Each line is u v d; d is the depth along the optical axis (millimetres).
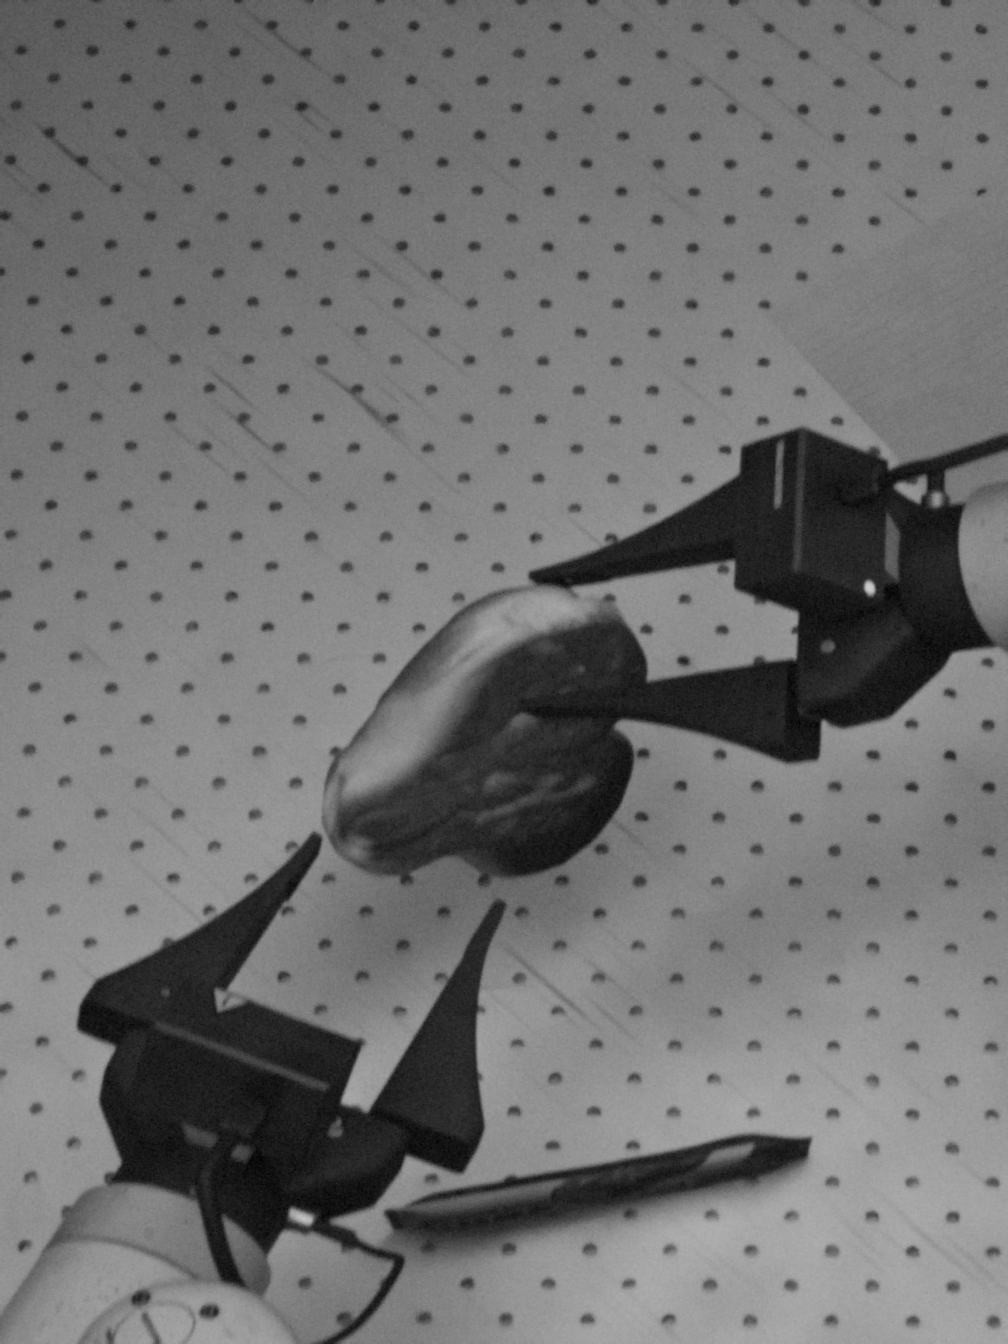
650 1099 1770
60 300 1924
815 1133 1764
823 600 1394
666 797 1825
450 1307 1734
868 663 1436
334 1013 1785
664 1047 1779
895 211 1944
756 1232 1747
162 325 1919
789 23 1985
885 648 1435
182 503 1882
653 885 1809
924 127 1962
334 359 1912
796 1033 1782
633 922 1802
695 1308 1734
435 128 1961
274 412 1901
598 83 1971
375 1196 1406
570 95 1969
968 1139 1763
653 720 1500
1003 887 1809
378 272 1930
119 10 1987
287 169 1952
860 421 1900
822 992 1789
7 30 1982
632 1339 1728
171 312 1922
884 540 1404
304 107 1973
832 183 1950
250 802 1824
